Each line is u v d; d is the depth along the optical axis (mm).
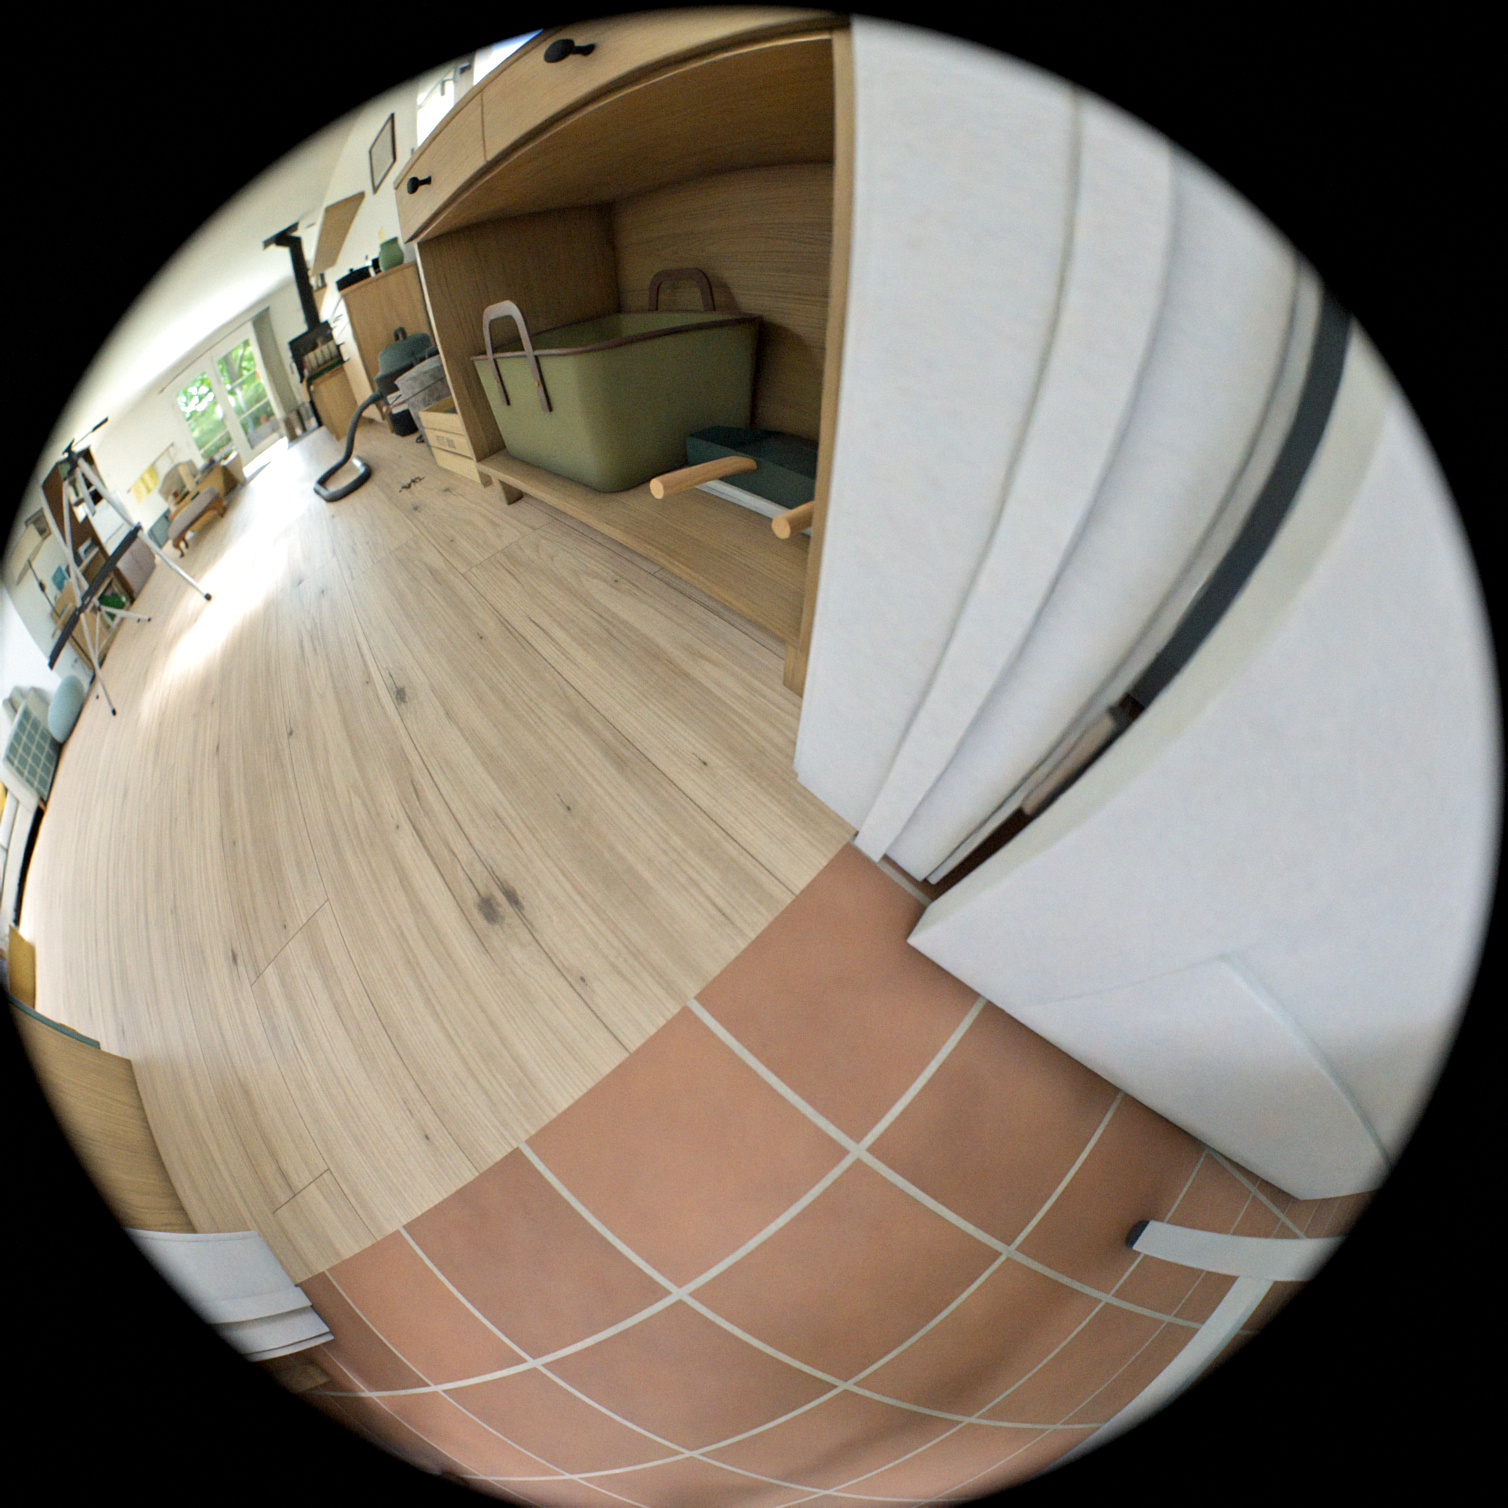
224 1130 206
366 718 510
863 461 182
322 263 927
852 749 349
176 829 419
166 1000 271
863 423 167
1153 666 457
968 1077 311
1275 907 93
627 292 573
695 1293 219
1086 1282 167
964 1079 310
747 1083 320
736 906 395
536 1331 177
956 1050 324
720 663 530
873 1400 127
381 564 711
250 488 1770
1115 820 142
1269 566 65
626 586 608
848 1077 320
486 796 450
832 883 403
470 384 553
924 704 246
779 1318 203
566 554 658
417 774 465
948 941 312
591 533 685
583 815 439
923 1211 252
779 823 432
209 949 331
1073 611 155
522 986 357
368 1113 278
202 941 335
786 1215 260
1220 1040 147
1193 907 130
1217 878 114
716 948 377
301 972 341
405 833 428
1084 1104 280
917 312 110
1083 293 60
